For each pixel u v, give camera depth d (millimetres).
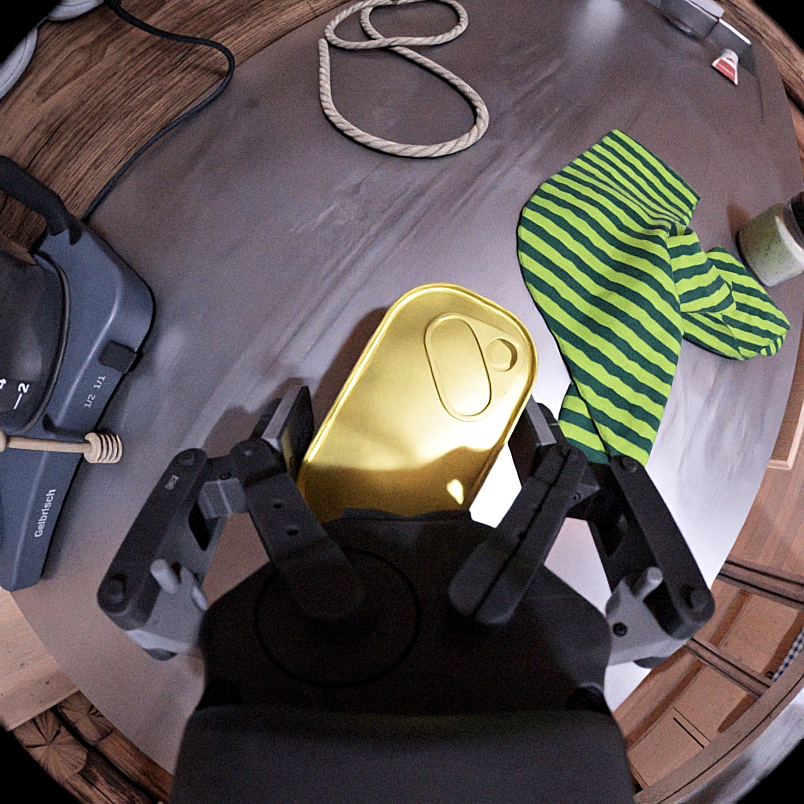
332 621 54
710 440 203
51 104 127
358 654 56
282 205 231
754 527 1031
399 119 240
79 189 219
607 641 55
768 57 307
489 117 239
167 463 210
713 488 199
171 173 241
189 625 61
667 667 971
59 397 171
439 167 232
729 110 250
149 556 67
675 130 240
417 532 82
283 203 231
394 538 80
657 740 750
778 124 254
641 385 202
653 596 66
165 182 240
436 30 260
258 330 219
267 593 66
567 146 234
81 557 201
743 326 209
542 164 232
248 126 244
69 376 172
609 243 211
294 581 60
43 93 112
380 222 227
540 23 264
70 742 377
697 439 204
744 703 548
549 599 65
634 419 198
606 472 101
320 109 244
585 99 243
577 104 242
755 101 265
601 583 195
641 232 204
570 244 215
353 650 56
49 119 137
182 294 225
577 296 213
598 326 206
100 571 200
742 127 246
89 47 115
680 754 599
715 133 242
